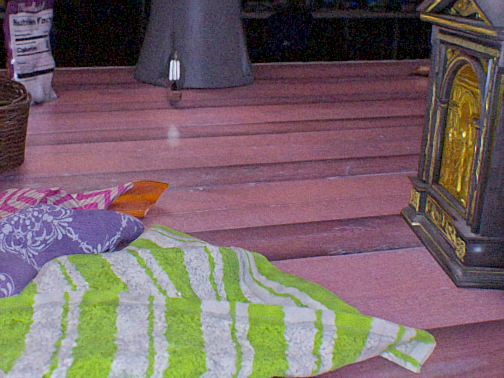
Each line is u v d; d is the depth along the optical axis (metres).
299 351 0.339
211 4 1.142
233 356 0.323
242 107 1.001
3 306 0.352
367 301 0.426
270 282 0.424
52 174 0.670
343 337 0.339
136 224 0.486
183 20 1.146
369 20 7.101
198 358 0.315
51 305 0.351
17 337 0.329
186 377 0.309
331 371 0.351
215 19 1.148
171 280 0.374
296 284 0.414
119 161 0.718
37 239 0.433
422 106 1.030
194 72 1.141
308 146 0.790
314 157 0.745
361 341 0.342
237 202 0.600
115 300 0.354
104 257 0.393
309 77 1.282
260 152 0.762
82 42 9.058
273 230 0.538
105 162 0.714
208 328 0.346
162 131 0.850
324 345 0.338
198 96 1.079
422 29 7.637
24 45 0.949
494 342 0.381
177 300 0.359
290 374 0.330
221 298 0.395
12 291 0.381
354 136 0.841
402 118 0.946
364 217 0.569
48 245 0.440
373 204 0.600
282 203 0.599
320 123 0.907
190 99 1.054
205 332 0.343
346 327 0.341
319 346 0.338
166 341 0.325
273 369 0.326
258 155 0.749
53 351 0.309
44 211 0.445
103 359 0.300
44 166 0.696
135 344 0.317
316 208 0.588
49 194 0.527
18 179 0.653
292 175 0.680
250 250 0.499
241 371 0.321
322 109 0.997
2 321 0.343
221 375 0.316
